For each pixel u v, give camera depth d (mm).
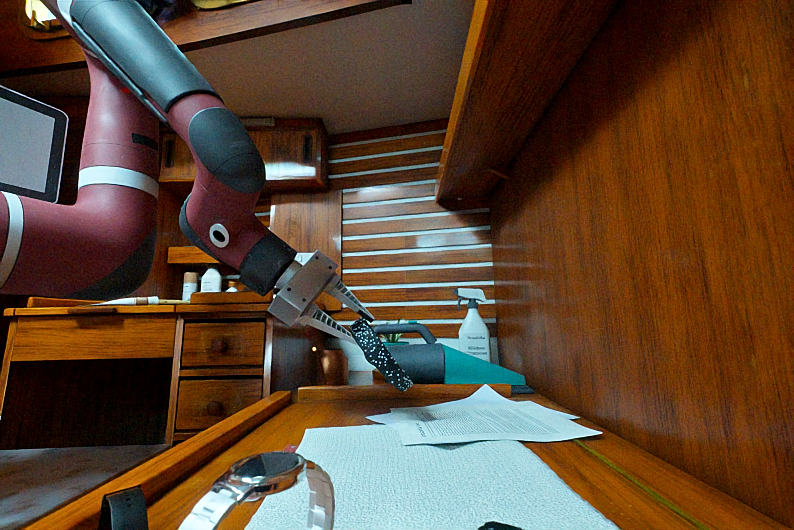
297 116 1289
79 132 1152
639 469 390
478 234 1216
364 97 1186
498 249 1117
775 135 293
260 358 768
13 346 782
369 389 758
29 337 785
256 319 1166
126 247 549
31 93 1163
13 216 446
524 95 682
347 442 474
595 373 565
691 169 374
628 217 476
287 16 877
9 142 533
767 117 299
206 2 936
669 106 403
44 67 1032
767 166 299
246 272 554
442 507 305
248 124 1285
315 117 1296
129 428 1098
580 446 460
